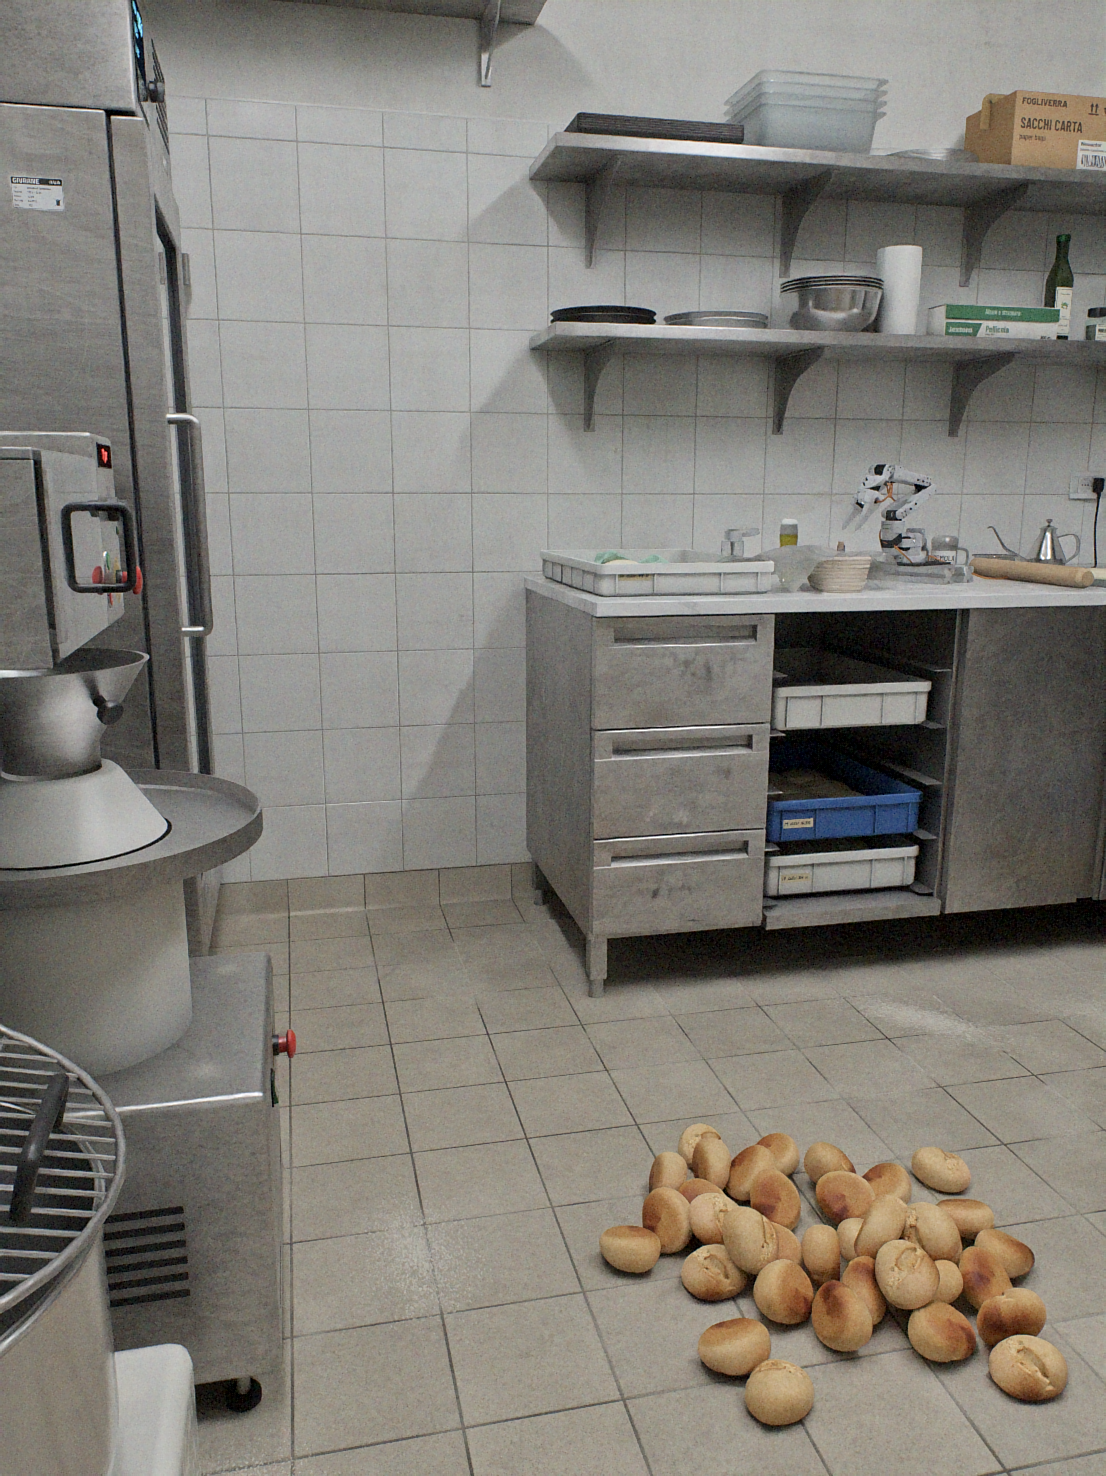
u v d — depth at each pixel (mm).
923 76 3001
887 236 3065
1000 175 2790
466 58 2747
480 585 3019
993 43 3024
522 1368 1496
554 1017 2492
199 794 1616
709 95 2891
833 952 2847
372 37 2692
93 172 1990
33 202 1979
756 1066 2282
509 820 3177
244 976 1638
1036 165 2846
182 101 2627
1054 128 2836
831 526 3206
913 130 3026
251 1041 1445
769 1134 1946
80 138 1975
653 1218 1728
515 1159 1963
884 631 2878
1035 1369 1441
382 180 2757
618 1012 2517
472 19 2731
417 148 2760
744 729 2470
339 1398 1445
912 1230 1639
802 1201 1849
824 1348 1532
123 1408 1046
